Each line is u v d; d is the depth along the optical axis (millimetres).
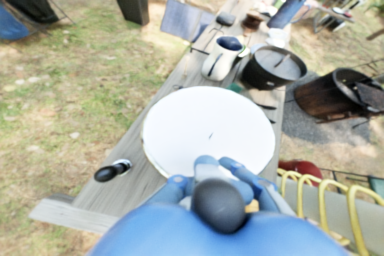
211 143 188
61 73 1156
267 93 506
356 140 1552
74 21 1457
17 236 697
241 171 110
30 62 1142
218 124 204
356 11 4067
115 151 309
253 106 236
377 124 1770
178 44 1650
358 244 276
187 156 173
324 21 2582
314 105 1455
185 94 217
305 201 441
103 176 206
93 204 260
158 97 398
